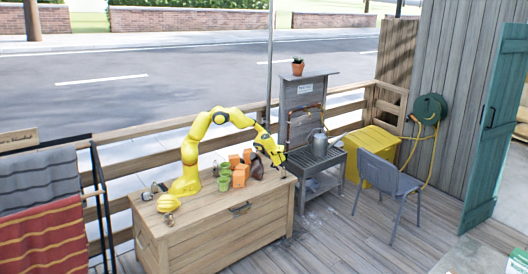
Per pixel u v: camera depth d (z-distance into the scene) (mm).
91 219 2324
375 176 2918
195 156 2352
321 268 2651
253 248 2675
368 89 4304
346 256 2798
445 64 3642
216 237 2381
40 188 1935
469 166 3603
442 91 3709
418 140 4008
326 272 2618
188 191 2451
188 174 2432
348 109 4127
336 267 2675
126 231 2521
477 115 3473
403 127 4146
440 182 3875
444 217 3427
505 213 3588
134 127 2426
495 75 2741
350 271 2650
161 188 2484
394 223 3266
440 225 3299
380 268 2707
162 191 2454
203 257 2342
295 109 3365
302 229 3062
